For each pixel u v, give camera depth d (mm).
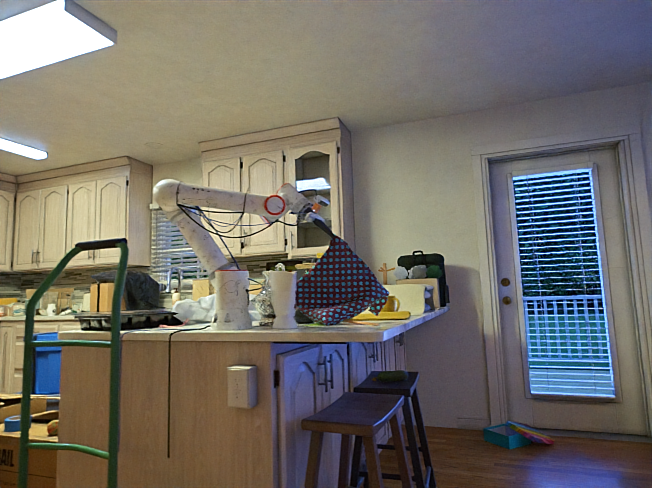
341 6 2153
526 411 3216
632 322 3037
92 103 3115
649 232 2941
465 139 3454
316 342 1358
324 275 1694
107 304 3769
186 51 2501
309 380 1617
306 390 1584
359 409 1528
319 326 1565
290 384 1484
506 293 3344
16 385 4089
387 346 2831
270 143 3726
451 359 3330
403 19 2271
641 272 2941
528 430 2892
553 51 2621
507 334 3313
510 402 3260
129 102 3117
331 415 1451
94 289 3847
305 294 1721
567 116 3208
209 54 2539
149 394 1546
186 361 1504
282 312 1497
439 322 3388
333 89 3017
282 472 1381
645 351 2899
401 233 3563
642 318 2923
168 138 3831
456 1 2143
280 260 3925
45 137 3720
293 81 2887
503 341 3318
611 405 3033
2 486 1886
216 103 3176
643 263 2942
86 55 2509
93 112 3262
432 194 3505
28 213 4692
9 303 4561
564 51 2625
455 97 3200
